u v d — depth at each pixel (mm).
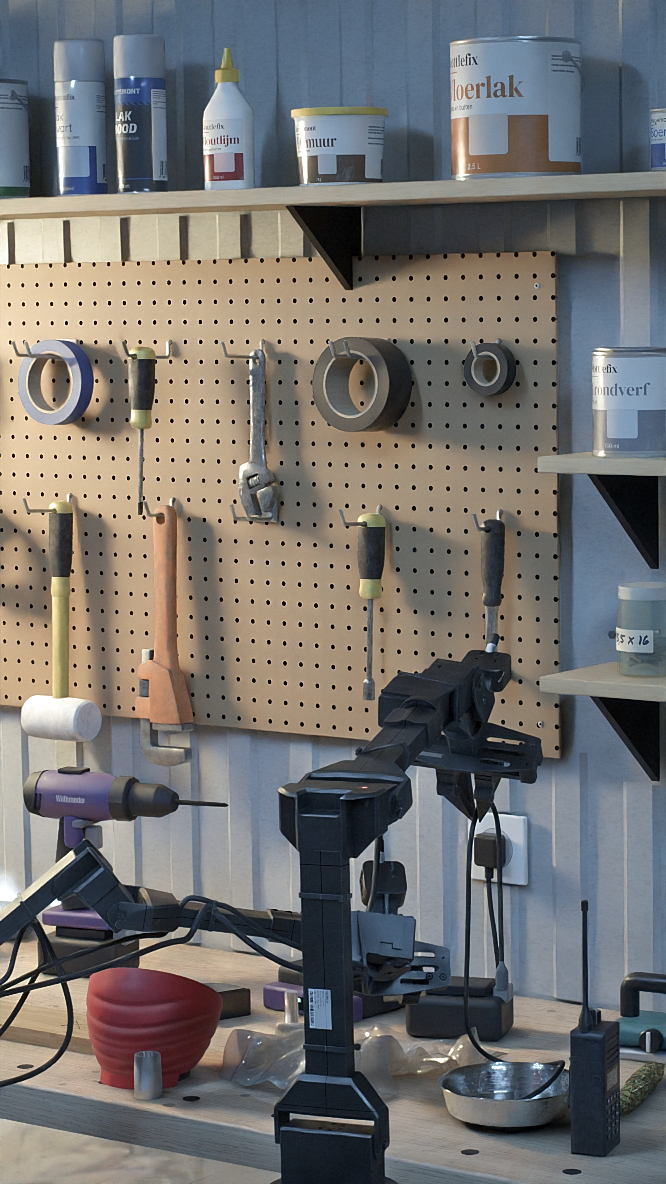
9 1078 3303
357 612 3721
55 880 3043
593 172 3485
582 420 3527
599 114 3473
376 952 3102
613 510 3408
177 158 3848
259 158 3776
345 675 3741
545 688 3401
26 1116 3282
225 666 3856
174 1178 3031
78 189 3789
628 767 3533
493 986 3465
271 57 3750
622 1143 3015
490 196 3340
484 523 3561
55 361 3983
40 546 4030
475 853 3631
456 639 3635
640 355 3321
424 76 3608
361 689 3728
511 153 3351
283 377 3757
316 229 3615
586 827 3573
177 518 3881
